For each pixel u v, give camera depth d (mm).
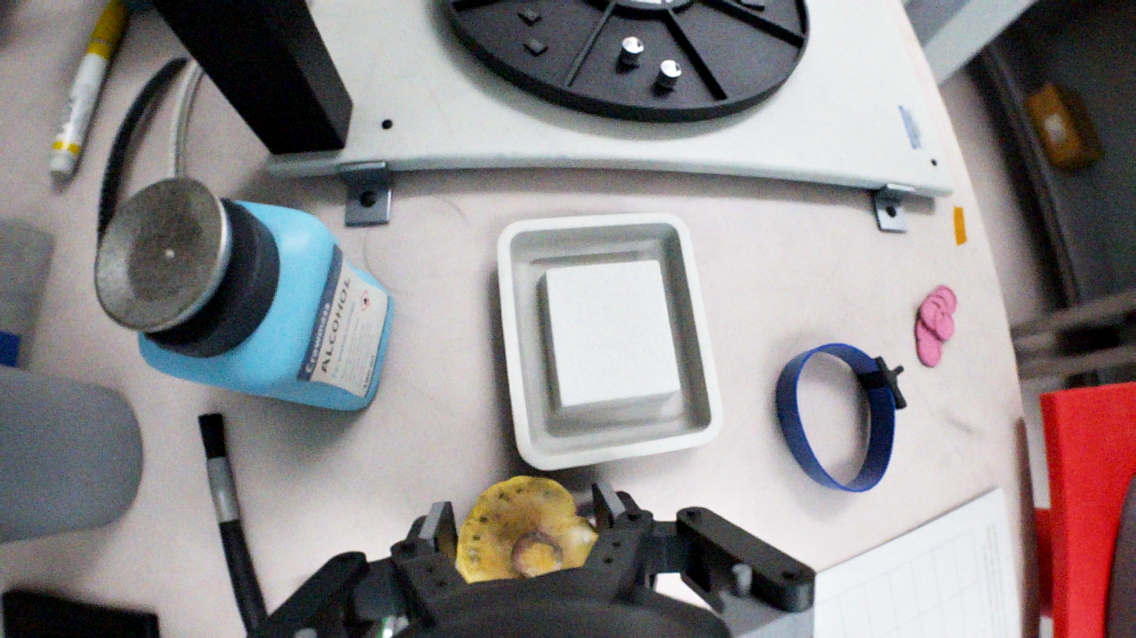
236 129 191
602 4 223
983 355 268
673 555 144
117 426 139
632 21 226
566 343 189
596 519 186
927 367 254
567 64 211
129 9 173
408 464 183
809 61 262
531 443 182
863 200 269
